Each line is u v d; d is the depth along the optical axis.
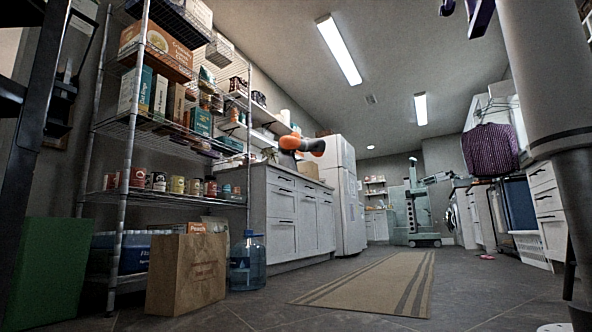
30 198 1.193
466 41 2.826
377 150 6.479
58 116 1.307
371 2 2.304
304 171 3.179
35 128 0.585
